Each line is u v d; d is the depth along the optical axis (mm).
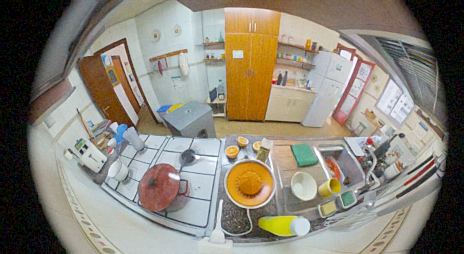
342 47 1141
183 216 338
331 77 1273
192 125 1149
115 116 1173
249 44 1176
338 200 305
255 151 586
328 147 629
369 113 1327
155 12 693
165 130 1995
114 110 1156
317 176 446
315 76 1583
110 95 1043
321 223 250
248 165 350
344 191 314
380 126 1071
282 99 1795
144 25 791
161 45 1113
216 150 640
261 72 1464
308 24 1108
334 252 63
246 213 341
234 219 322
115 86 1257
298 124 2229
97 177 300
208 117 1352
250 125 2160
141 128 2030
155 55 1213
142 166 499
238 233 279
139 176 444
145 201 232
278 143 630
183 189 339
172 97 1834
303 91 1634
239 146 613
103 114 869
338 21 60
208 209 378
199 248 104
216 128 2070
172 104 1953
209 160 583
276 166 507
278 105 1892
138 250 57
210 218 344
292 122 2250
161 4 625
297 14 90
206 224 303
